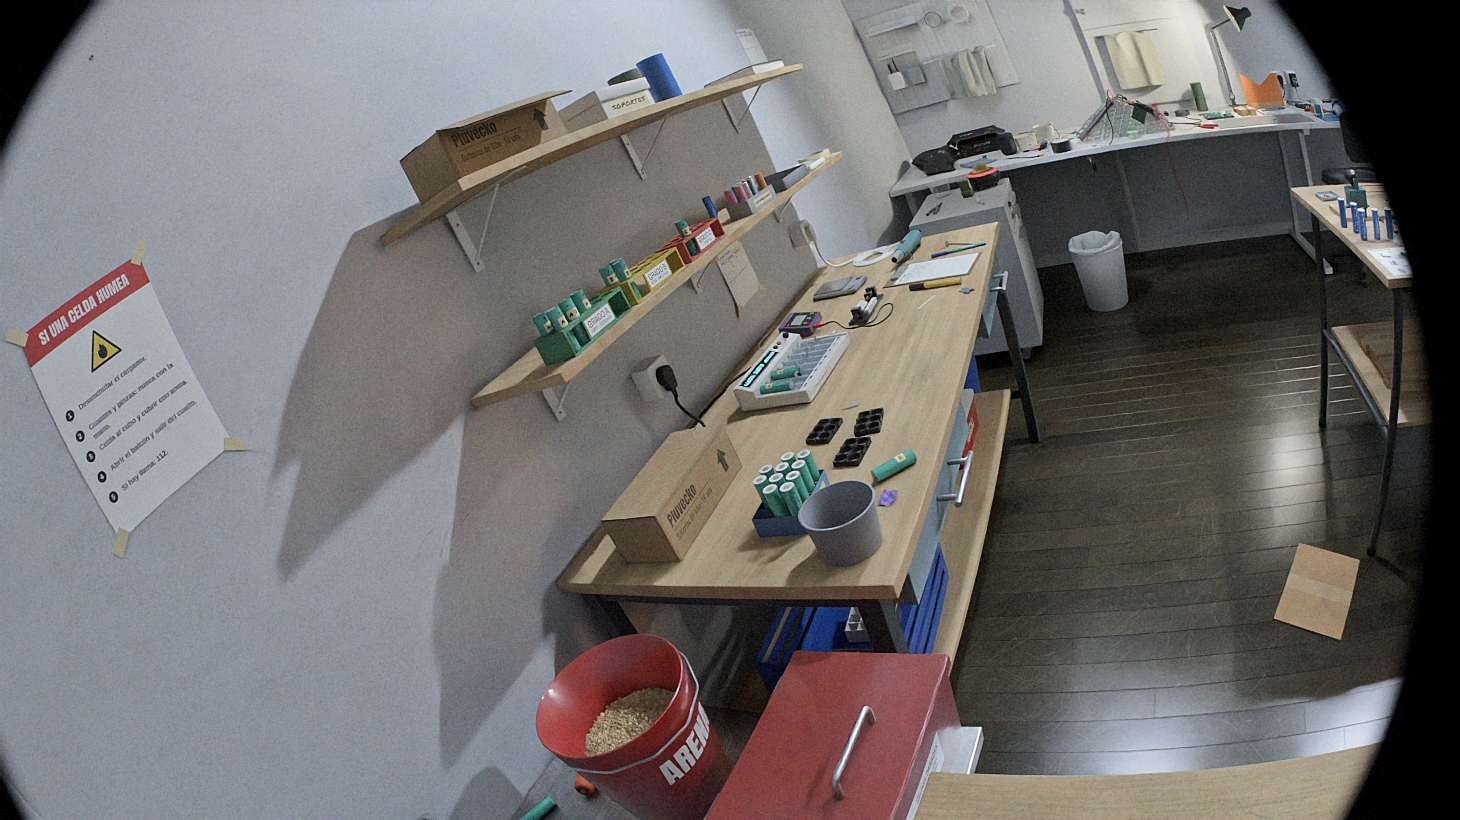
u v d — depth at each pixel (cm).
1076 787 38.5
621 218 140.0
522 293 117.2
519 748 106.1
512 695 106.8
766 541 99.9
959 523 165.0
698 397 155.3
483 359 109.5
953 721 76.1
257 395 77.8
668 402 146.7
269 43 75.6
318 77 83.7
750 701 146.9
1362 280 165.6
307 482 83.1
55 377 53.2
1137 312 247.1
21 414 49.0
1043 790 39.9
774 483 98.3
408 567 94.8
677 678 87.0
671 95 133.0
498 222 113.6
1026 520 184.2
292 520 80.7
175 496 67.1
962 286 149.6
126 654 58.4
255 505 76.5
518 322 116.0
